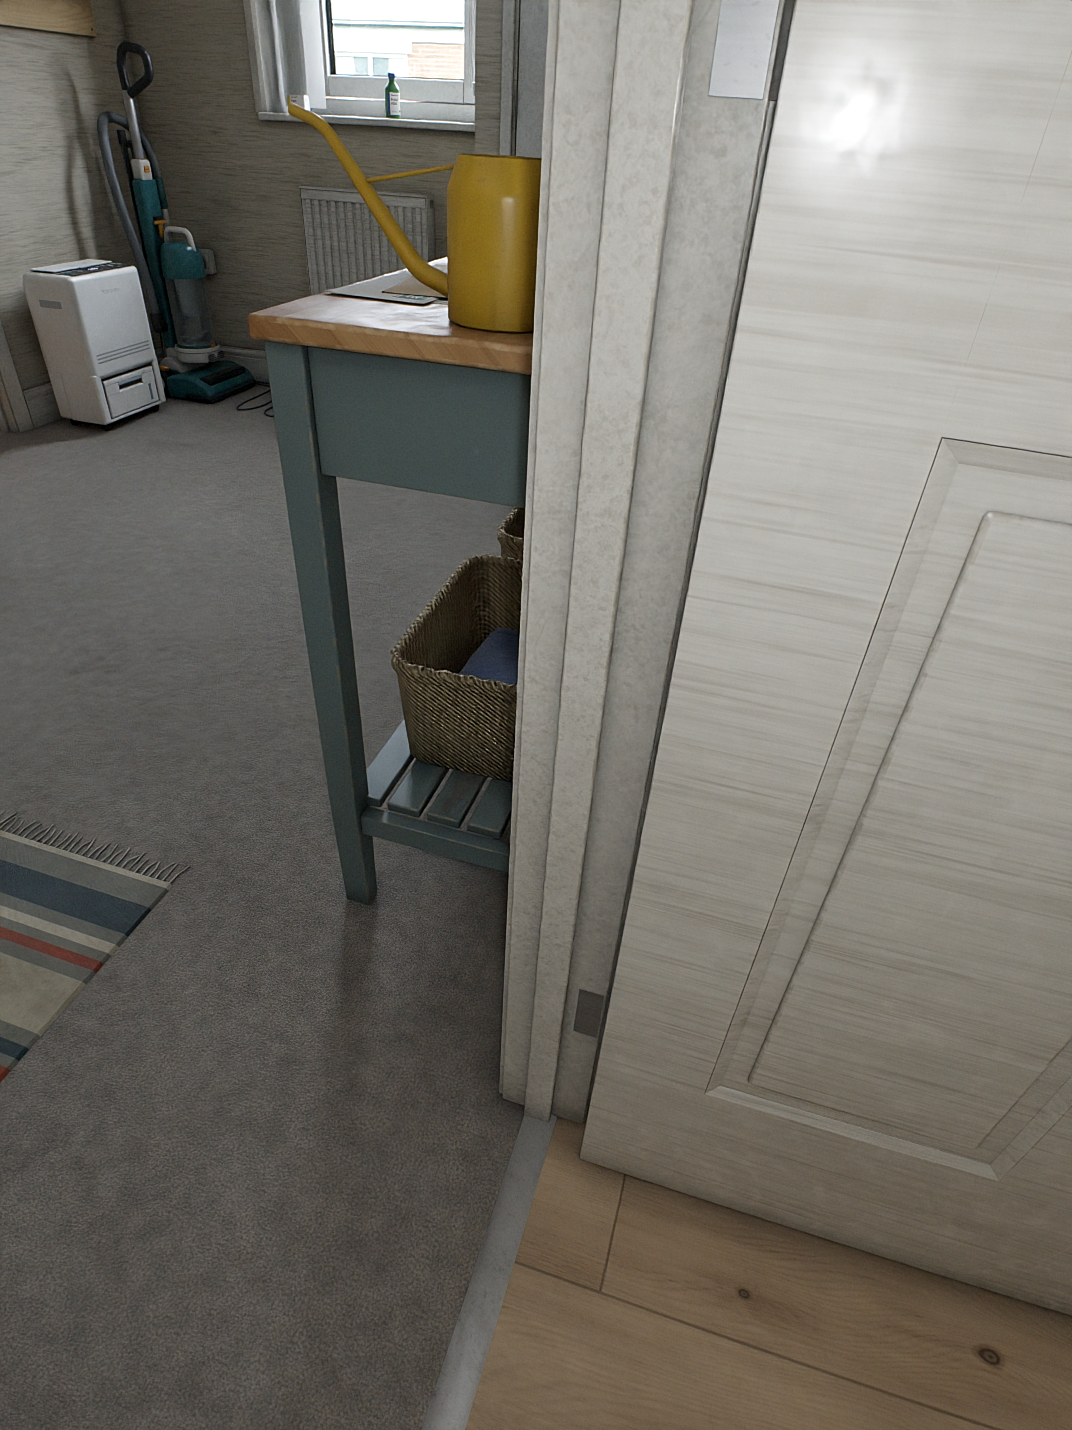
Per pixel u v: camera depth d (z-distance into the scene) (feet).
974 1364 2.490
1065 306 1.066
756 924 1.937
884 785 1.607
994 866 1.641
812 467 1.288
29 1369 2.344
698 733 1.660
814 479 1.298
